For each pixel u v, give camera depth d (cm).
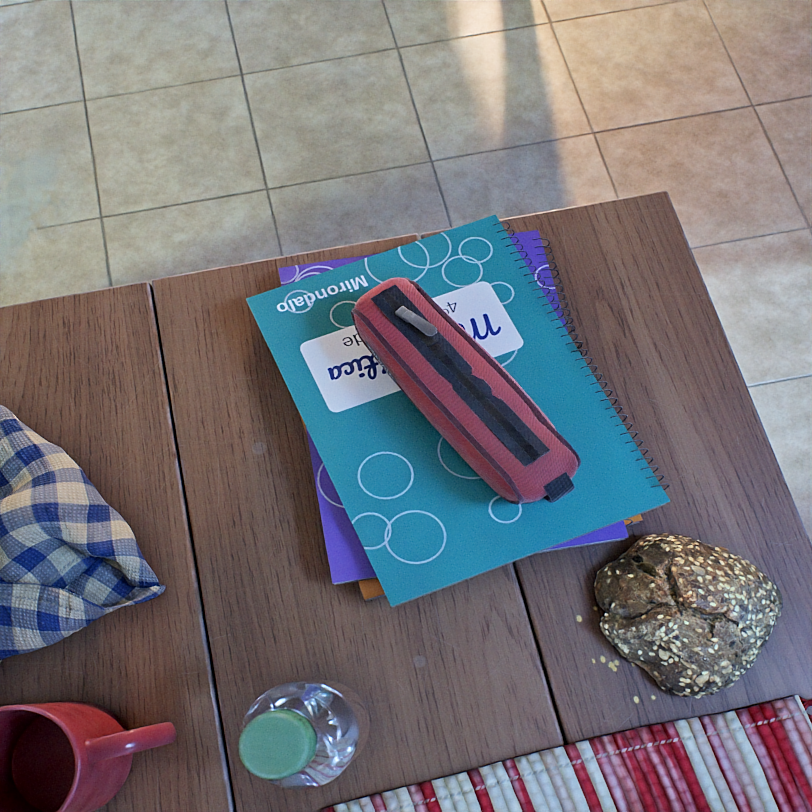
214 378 70.1
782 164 164.5
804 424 147.0
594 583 63.7
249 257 161.0
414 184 165.3
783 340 152.2
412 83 173.3
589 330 70.6
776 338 152.4
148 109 173.1
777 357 151.2
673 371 69.2
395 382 62.6
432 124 169.9
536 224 74.1
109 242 162.9
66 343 71.6
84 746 52.9
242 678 62.2
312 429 64.2
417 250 69.0
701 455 66.8
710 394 68.5
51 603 60.7
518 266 68.3
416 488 62.4
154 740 54.4
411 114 170.8
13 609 60.7
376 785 59.5
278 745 42.1
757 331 152.9
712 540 64.6
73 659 63.0
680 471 66.4
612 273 72.3
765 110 168.7
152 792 59.8
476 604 63.5
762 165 164.6
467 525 61.4
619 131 168.0
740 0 178.1
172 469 67.6
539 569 64.2
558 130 168.5
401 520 61.7
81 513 63.1
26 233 164.1
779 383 149.6
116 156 169.4
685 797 58.4
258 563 64.9
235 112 172.2
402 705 61.2
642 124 168.7
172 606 64.0
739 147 166.1
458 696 61.3
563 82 172.4
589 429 63.6
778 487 65.8
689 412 68.0
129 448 68.3
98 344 71.5
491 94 171.9
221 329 71.6
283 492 66.8
